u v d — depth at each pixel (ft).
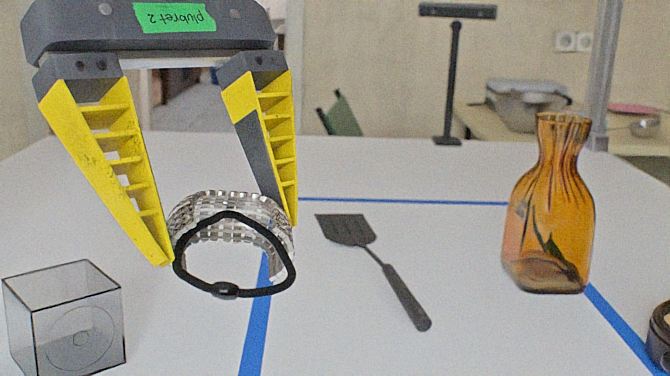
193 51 1.103
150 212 0.946
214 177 3.839
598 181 4.063
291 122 1.175
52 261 2.611
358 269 2.645
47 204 3.270
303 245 2.871
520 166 4.353
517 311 2.342
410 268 2.673
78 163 0.956
